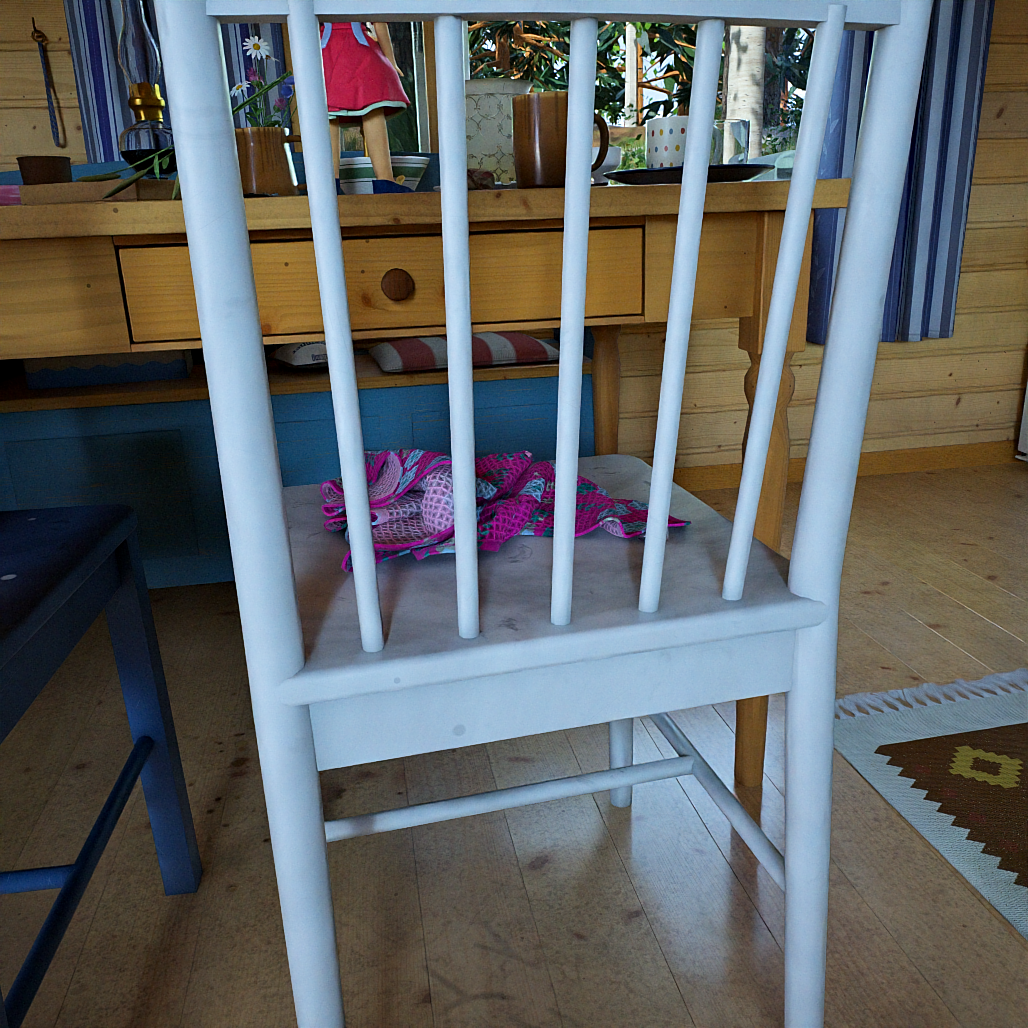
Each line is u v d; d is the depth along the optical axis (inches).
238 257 17.34
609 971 34.96
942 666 57.19
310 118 16.55
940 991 33.51
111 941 37.43
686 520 31.00
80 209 31.01
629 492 34.43
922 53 19.01
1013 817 42.59
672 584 25.65
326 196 17.22
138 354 66.16
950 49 81.66
